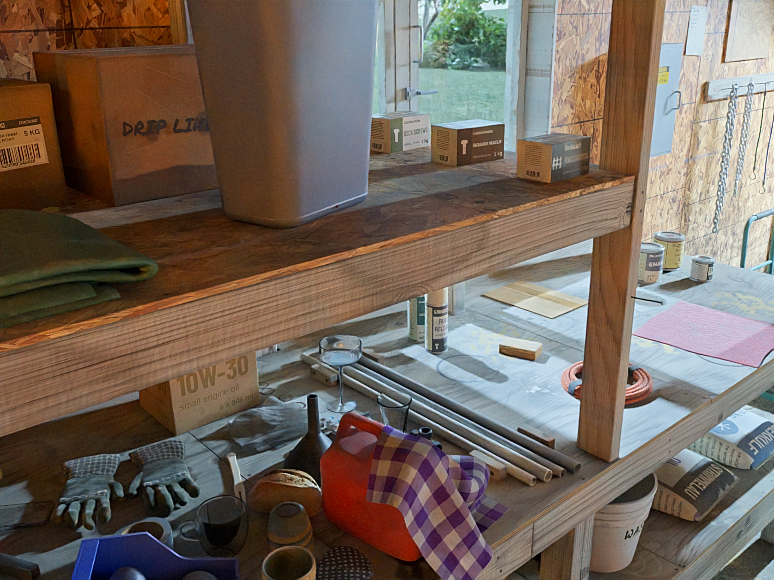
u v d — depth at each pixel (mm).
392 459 1321
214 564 1265
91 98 1220
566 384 1944
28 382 771
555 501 1519
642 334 2276
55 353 782
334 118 1122
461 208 1211
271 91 1022
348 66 1122
